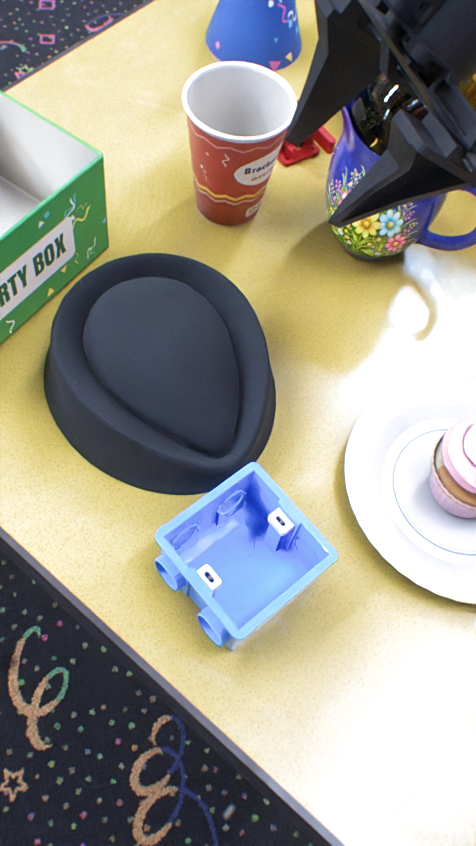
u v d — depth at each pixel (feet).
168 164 2.341
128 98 2.474
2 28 6.397
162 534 1.580
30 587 4.115
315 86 1.516
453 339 2.099
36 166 2.091
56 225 1.871
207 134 1.929
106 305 1.833
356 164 1.937
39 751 3.726
